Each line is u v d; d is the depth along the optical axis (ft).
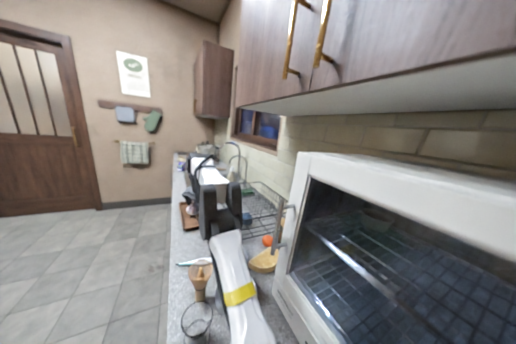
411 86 0.805
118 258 4.958
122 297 3.914
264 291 1.574
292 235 1.207
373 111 1.551
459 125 1.148
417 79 0.715
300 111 2.112
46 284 4.008
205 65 5.151
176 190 3.617
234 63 5.438
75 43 5.444
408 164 1.066
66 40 5.314
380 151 1.601
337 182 0.855
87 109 6.064
